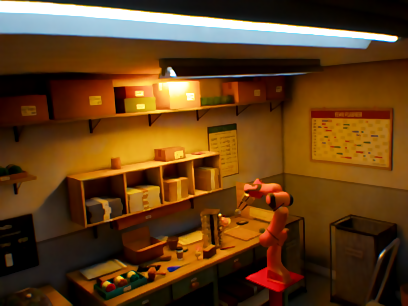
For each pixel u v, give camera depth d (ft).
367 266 13.007
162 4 1.622
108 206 10.612
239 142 14.972
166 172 12.786
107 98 10.403
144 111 11.209
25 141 9.974
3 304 9.536
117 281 9.797
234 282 13.602
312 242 16.316
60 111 9.593
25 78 9.849
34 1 1.271
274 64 9.365
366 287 13.142
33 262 10.295
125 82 11.636
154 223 12.722
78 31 1.962
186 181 12.274
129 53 6.186
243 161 15.204
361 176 14.258
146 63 8.253
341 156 14.709
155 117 12.407
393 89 12.950
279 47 6.694
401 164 13.118
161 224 12.907
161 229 12.924
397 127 13.038
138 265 11.090
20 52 5.256
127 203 10.956
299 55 8.736
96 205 10.395
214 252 11.459
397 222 13.505
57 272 10.790
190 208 13.655
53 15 1.833
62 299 9.743
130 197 11.023
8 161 9.753
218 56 7.609
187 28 2.348
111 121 11.444
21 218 10.013
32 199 10.202
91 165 11.160
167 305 12.855
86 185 11.052
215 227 11.824
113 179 11.290
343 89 14.281
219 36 2.547
